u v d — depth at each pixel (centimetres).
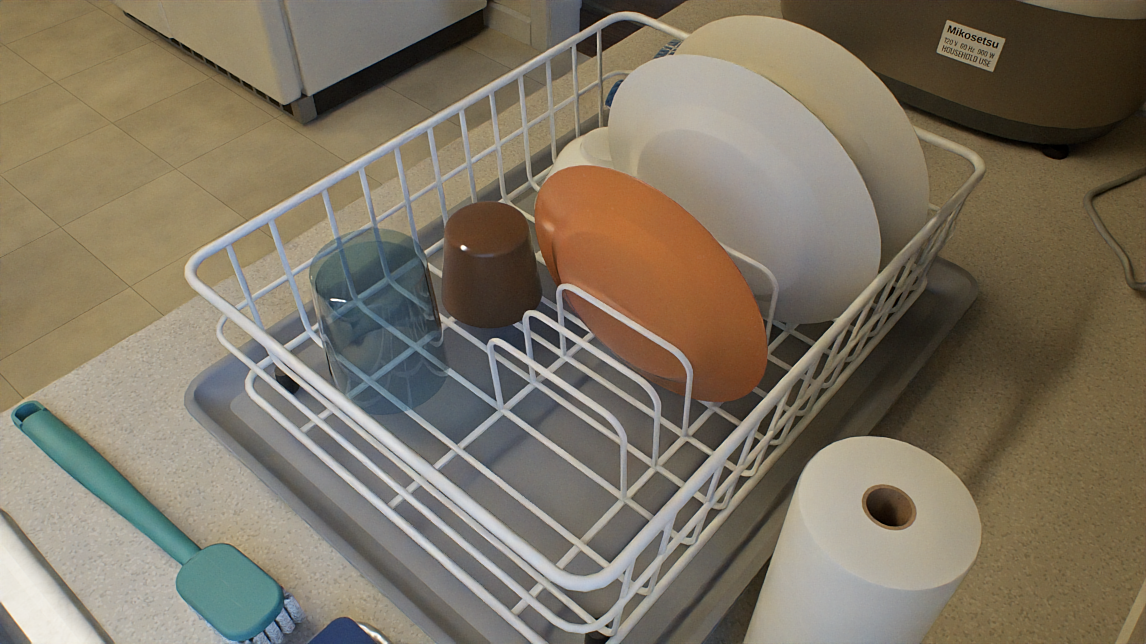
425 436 58.0
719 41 55.5
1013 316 66.3
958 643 49.1
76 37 272.5
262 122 242.4
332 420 58.8
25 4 286.3
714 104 50.0
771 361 62.7
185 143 235.5
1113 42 70.7
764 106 48.1
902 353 63.0
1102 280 69.0
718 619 48.0
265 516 54.2
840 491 32.2
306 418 58.9
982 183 77.3
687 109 51.4
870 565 30.2
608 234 48.0
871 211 48.5
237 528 53.6
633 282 48.9
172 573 51.6
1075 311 66.7
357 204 74.7
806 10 85.2
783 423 49.5
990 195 76.2
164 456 57.1
